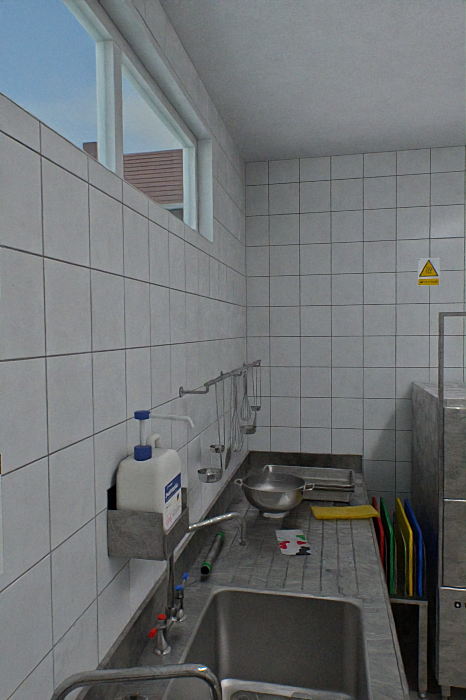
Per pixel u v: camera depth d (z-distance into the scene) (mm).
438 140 2994
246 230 3370
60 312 1074
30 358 970
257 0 1701
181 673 920
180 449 1924
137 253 1499
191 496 2067
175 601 1634
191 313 2073
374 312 3225
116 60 1527
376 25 1849
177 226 1888
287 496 2439
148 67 1765
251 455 3403
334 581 1875
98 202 1249
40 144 1005
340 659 1762
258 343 3384
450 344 3141
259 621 1816
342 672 1762
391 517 3256
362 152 3185
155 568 1645
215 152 2507
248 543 2215
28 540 959
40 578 998
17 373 926
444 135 2917
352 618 1736
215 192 2506
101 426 1263
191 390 2071
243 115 2615
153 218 1635
